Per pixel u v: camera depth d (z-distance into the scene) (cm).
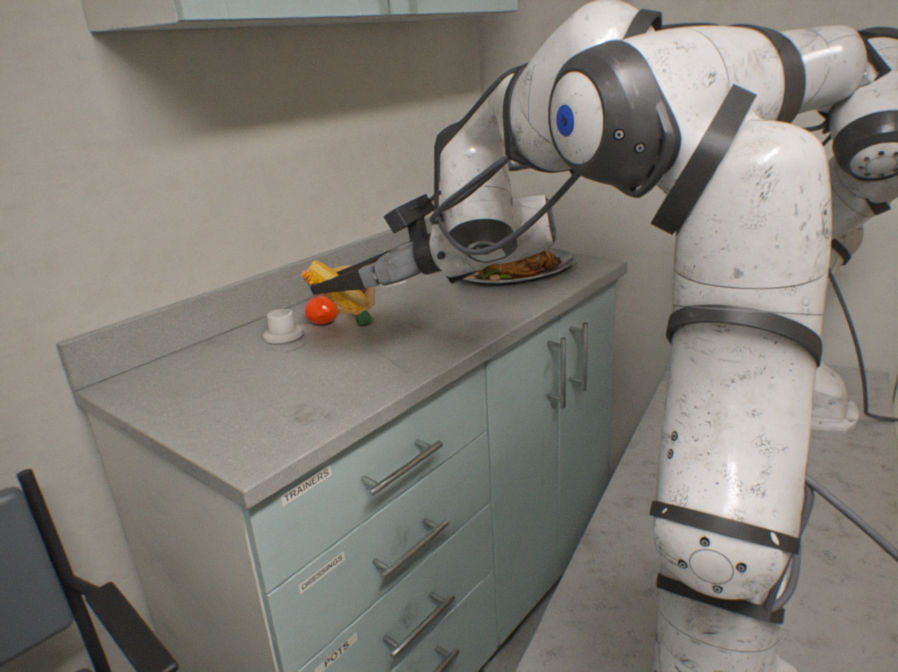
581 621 88.3
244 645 110.5
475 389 128.4
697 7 144.8
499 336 127.5
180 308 129.0
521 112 66.5
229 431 101.8
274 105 137.5
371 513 112.3
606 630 86.8
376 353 123.9
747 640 61.5
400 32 159.5
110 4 102.2
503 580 153.7
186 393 114.1
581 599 91.7
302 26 138.7
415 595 127.4
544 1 166.0
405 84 164.3
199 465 94.2
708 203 48.8
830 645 83.0
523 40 173.1
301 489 98.5
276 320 130.0
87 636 115.0
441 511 128.2
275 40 134.7
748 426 51.4
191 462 95.4
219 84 127.5
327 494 103.1
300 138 144.0
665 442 56.4
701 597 62.0
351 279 103.7
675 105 48.7
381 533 115.5
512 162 117.7
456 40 174.9
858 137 87.1
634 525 104.5
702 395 53.1
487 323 133.6
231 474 91.4
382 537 115.9
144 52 116.0
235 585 103.9
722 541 49.7
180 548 114.1
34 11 102.8
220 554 103.4
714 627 61.6
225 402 110.3
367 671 120.8
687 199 49.7
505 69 179.3
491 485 141.0
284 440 98.4
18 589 104.4
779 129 47.4
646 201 167.1
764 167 46.2
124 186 118.0
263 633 103.3
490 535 144.7
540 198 94.6
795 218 46.8
